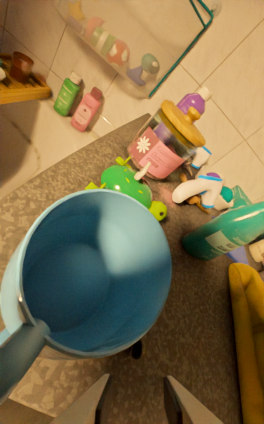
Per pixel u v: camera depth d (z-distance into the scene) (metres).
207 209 0.460
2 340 0.085
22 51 0.613
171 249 0.294
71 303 0.152
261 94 0.499
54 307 0.141
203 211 0.457
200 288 0.291
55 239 0.162
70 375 0.124
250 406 0.198
